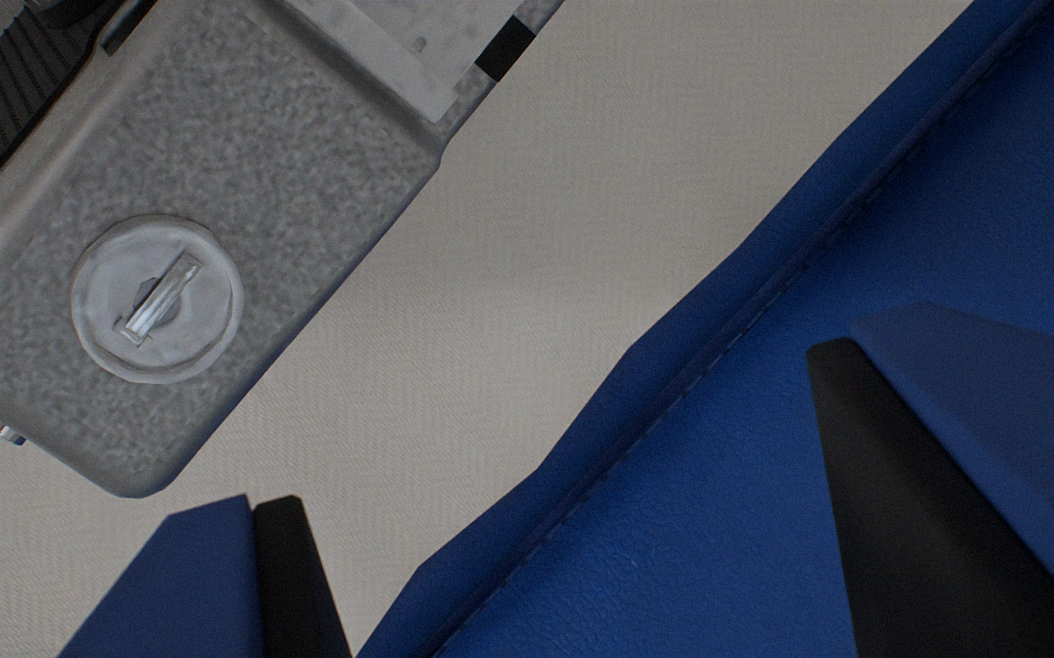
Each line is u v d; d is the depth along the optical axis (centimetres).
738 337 26.1
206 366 16.2
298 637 6.2
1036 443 5.8
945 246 25.4
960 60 26.3
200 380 16.4
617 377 25.7
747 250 25.8
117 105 15.5
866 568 7.2
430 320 23.9
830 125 25.2
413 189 16.6
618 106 24.1
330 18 15.8
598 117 24.0
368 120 16.2
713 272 25.7
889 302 25.3
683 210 24.8
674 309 25.7
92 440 16.2
